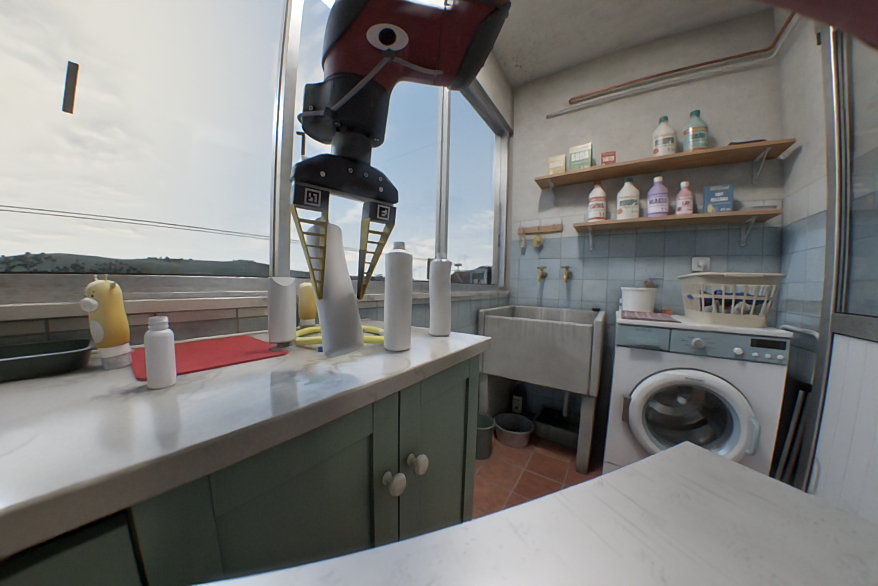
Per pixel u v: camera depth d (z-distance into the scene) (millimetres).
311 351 478
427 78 322
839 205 782
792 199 1109
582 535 156
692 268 1430
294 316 479
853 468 665
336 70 278
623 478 206
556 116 1842
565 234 1843
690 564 131
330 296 339
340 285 349
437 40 284
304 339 499
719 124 1325
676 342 1073
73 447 165
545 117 1887
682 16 1279
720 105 1314
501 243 2093
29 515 115
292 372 362
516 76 1885
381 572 133
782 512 157
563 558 141
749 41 1204
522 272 2033
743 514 160
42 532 119
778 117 1173
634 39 1477
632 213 1497
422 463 429
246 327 612
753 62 1180
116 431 192
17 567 124
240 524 242
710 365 1010
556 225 1860
